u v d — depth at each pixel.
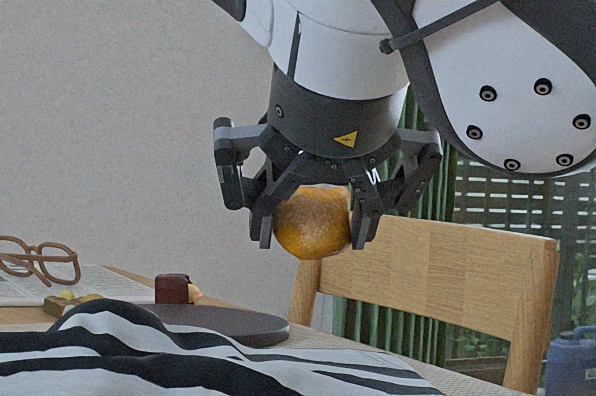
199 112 1.585
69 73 1.478
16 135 1.446
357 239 0.710
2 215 1.444
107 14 1.500
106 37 1.501
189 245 1.592
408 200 0.679
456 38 0.411
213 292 1.619
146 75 1.537
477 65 0.413
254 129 0.637
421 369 0.710
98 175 1.510
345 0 0.511
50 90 1.465
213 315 0.829
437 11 0.408
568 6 0.396
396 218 1.128
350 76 0.544
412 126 1.559
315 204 0.704
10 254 1.003
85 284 1.019
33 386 0.525
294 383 0.567
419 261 1.093
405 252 1.113
